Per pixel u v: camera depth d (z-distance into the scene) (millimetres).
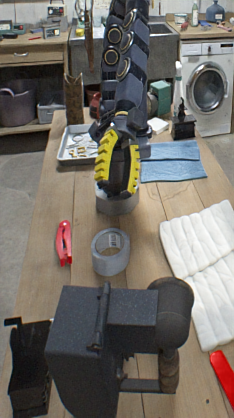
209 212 1034
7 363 624
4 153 2936
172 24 3454
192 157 1365
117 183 1051
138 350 527
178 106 1593
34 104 3021
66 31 3085
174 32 3122
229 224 1004
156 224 1023
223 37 3272
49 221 1002
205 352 675
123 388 583
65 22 3049
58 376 485
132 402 583
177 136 1514
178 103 1589
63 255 857
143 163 1320
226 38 3237
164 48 3050
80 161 1281
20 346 547
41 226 979
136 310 514
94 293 536
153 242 955
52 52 2784
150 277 844
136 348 524
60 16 3030
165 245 914
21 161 2841
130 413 566
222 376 623
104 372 481
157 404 582
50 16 3012
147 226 1013
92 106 1671
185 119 1526
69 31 3123
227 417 567
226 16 3837
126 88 588
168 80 3613
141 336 509
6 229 2107
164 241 926
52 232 961
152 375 628
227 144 3304
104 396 510
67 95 1533
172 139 1520
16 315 718
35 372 547
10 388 520
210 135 3417
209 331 705
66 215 1032
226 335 696
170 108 1780
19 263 1874
